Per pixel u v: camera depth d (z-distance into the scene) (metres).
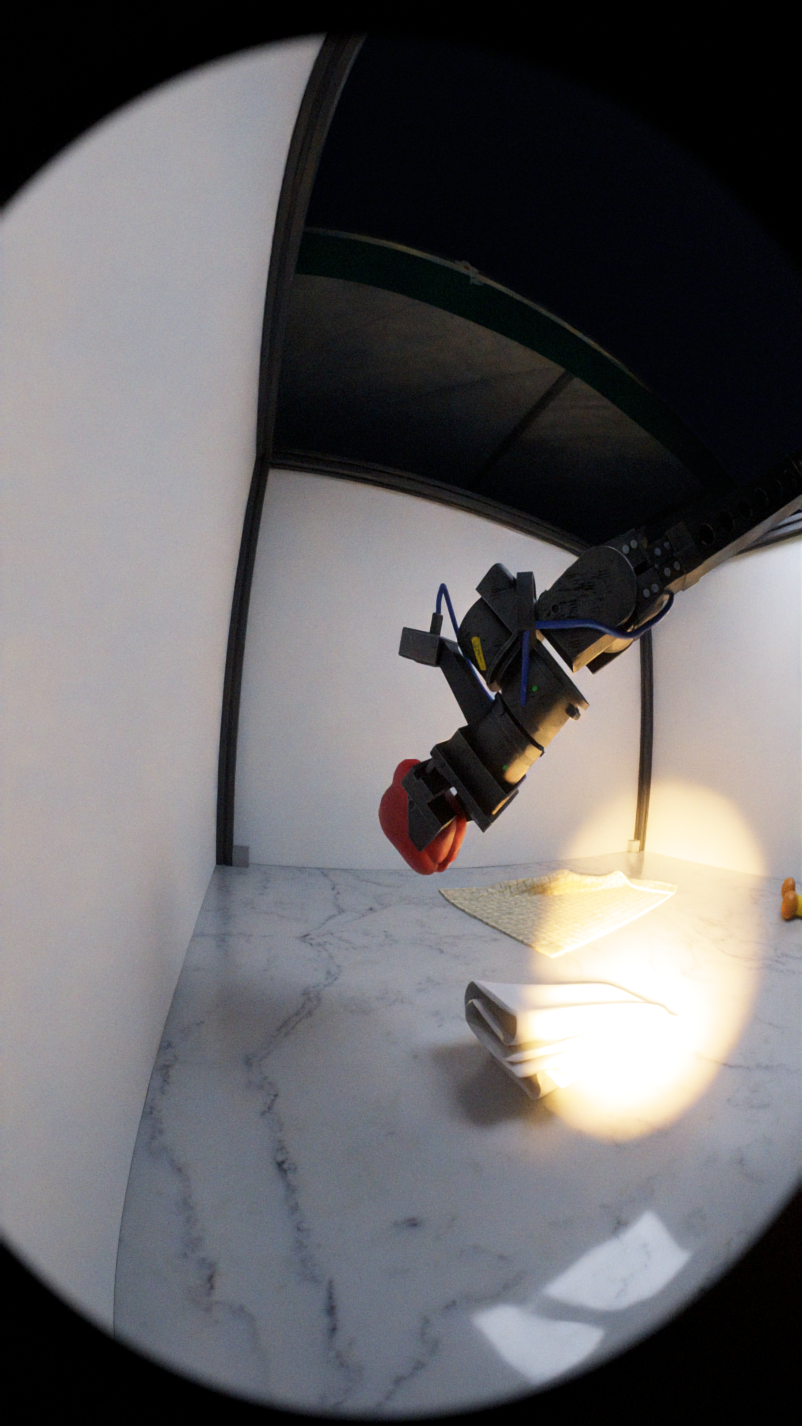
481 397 1.536
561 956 0.564
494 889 0.862
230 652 0.927
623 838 1.309
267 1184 0.178
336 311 1.153
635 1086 0.249
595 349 1.026
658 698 1.295
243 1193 0.164
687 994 0.371
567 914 0.734
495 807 0.324
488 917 0.738
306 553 1.020
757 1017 0.249
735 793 0.913
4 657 0.096
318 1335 0.064
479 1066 0.331
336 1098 0.282
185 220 0.117
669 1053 0.275
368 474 1.028
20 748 0.112
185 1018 0.346
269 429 0.838
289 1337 0.059
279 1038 0.356
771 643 0.777
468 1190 0.183
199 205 0.121
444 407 1.633
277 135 0.147
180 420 0.264
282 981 0.471
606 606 0.269
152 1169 0.153
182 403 0.256
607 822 1.282
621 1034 0.285
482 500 1.124
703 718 1.075
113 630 0.212
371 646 1.062
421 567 1.105
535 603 0.304
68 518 0.129
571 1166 0.184
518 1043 0.277
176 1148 0.182
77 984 0.147
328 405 1.675
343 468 1.010
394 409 1.679
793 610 0.673
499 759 0.333
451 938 0.653
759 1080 0.157
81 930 0.164
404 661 1.085
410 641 0.388
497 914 0.753
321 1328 0.070
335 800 1.028
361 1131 0.246
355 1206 0.171
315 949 0.577
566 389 1.360
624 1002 0.336
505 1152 0.216
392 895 0.862
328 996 0.453
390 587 1.079
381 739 1.063
